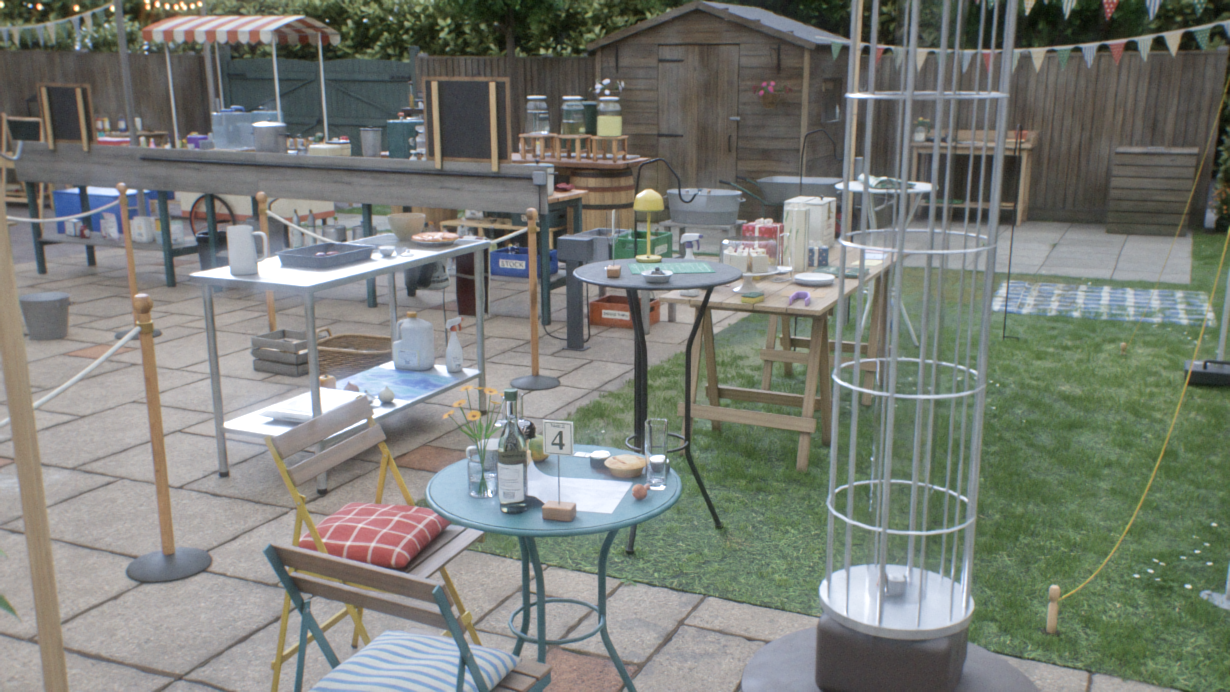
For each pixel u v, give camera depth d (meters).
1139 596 4.003
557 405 6.206
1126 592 4.032
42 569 2.271
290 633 3.736
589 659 3.566
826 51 12.674
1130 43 18.134
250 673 3.497
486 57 15.762
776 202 12.024
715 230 12.689
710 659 3.566
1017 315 8.376
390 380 5.811
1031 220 13.418
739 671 3.496
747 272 5.144
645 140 13.069
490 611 3.877
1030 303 8.809
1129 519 4.670
